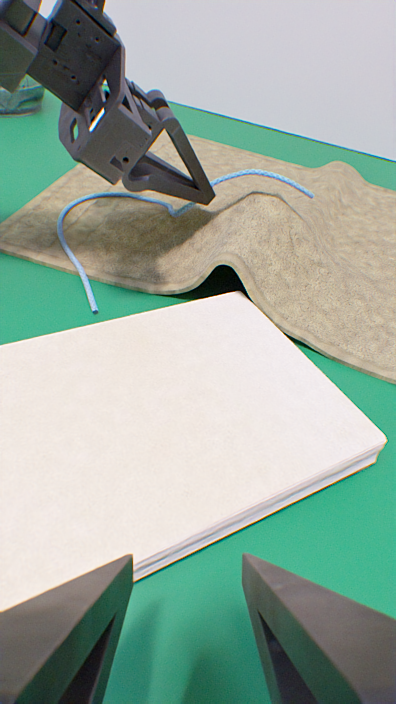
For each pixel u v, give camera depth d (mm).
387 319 365
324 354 326
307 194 351
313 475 227
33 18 230
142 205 444
